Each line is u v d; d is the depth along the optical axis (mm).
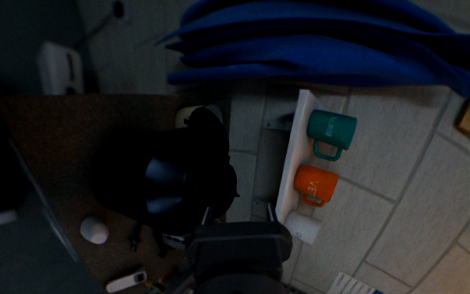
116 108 177
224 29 130
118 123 203
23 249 398
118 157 180
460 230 327
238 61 202
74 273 758
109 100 155
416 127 234
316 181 356
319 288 737
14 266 373
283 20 108
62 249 624
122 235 379
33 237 432
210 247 160
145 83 323
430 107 185
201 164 212
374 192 401
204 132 191
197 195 217
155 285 1034
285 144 407
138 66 270
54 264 600
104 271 365
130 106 198
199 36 142
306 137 305
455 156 225
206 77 235
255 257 158
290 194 404
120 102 175
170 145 174
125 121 213
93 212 269
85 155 185
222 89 321
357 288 641
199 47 178
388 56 116
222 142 234
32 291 496
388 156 317
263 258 158
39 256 495
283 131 380
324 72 174
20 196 306
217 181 341
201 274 148
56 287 649
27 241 408
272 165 468
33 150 99
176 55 242
